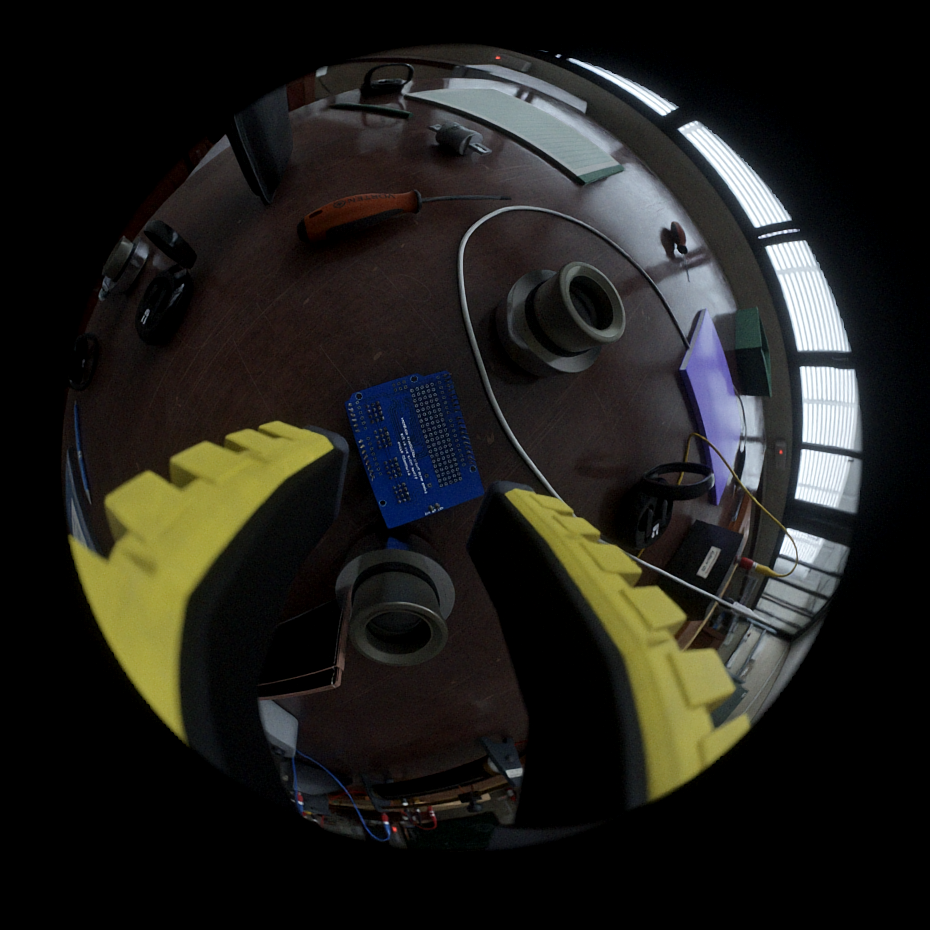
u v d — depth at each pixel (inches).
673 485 4.90
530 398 5.94
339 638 3.60
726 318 9.86
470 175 4.90
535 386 5.95
